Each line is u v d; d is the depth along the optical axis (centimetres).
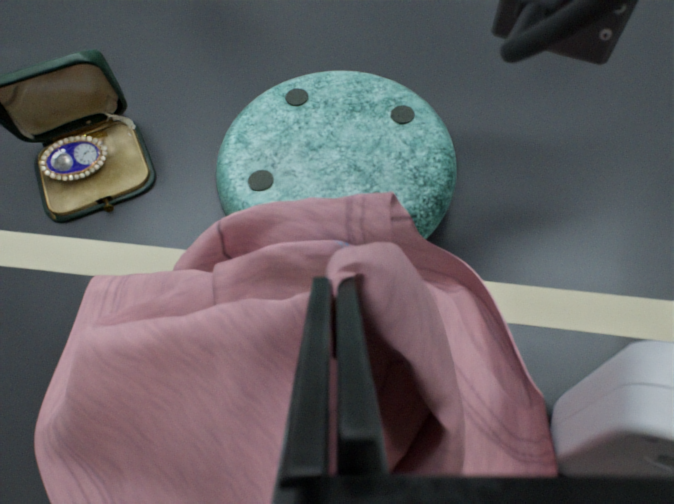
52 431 20.3
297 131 25.0
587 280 23.6
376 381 17.0
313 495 5.8
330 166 23.8
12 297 24.6
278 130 25.1
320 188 23.2
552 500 6.1
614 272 23.7
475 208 25.9
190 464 18.7
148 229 26.2
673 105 28.6
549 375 21.5
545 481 6.4
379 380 17.1
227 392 18.4
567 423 17.6
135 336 18.4
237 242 23.0
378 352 16.6
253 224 22.0
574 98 29.2
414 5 34.1
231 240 22.9
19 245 26.1
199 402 18.6
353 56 31.9
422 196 22.7
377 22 33.4
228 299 20.2
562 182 26.4
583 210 25.5
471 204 26.0
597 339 22.2
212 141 29.0
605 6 10.9
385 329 13.9
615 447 14.6
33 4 36.0
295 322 17.6
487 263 24.3
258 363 18.2
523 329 22.6
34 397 22.2
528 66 30.7
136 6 35.4
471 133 28.3
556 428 18.7
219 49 32.8
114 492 19.8
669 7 32.6
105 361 18.4
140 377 18.6
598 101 29.0
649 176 26.3
